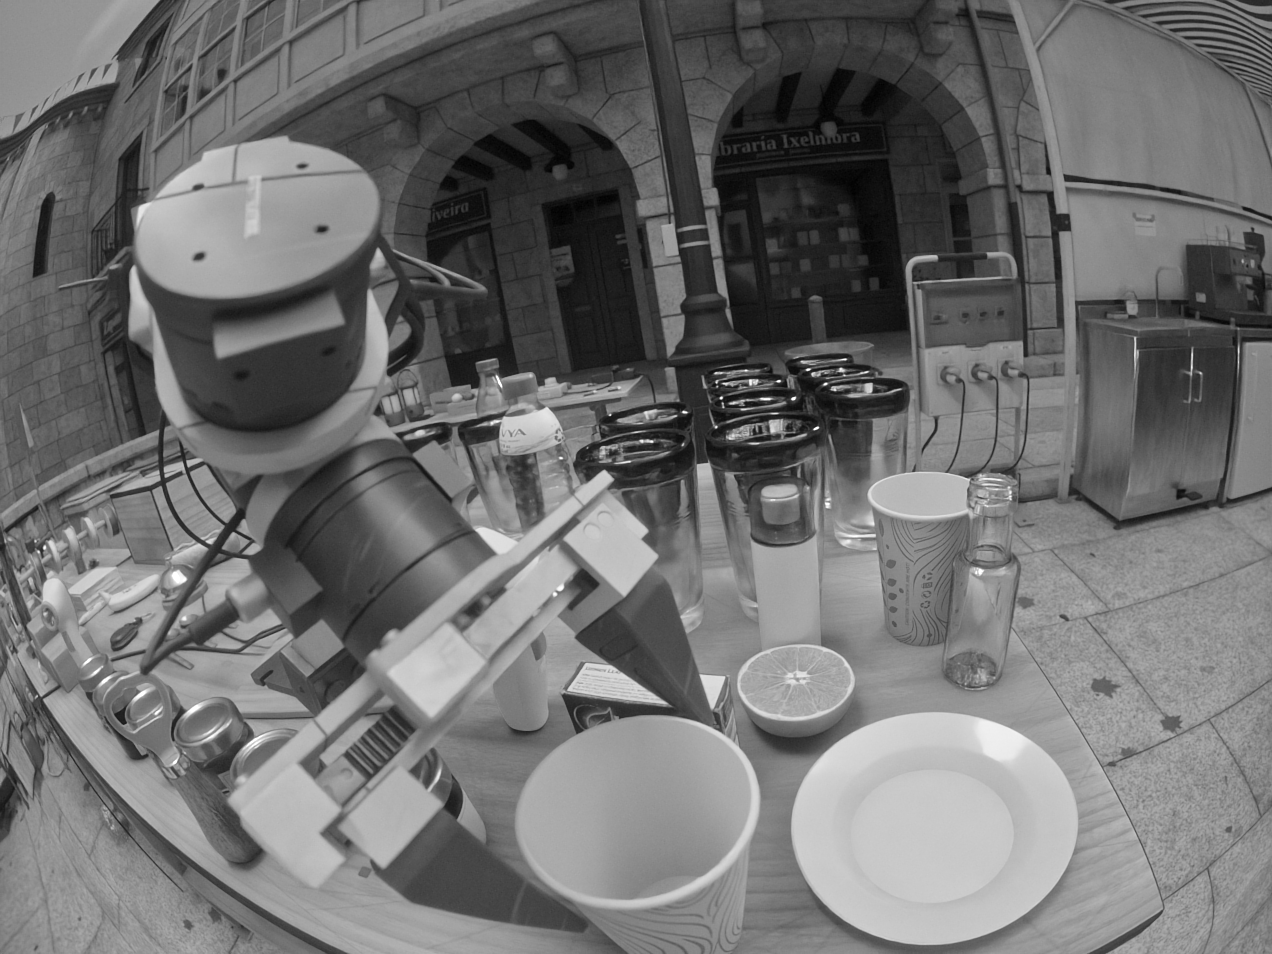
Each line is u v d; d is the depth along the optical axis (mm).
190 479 303
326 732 100
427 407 5185
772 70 4078
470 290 200
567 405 1975
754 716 277
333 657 197
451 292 178
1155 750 830
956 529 302
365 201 93
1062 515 2019
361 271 92
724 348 1866
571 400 1928
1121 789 784
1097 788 189
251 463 102
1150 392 1558
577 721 263
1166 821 630
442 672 114
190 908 567
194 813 176
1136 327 1547
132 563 742
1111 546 1697
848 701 274
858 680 325
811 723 263
